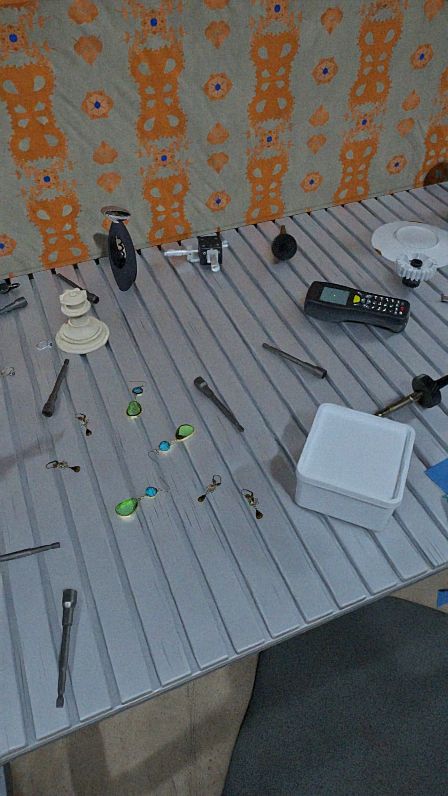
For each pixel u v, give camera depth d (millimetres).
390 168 1151
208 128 944
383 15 928
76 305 822
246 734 1143
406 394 801
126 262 919
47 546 632
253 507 676
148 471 711
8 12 733
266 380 820
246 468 714
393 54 982
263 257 1035
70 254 1006
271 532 653
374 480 624
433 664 1234
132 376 825
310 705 1179
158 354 858
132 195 974
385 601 1329
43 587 616
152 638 572
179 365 841
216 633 575
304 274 999
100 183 938
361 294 901
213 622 583
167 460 723
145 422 766
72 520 677
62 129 857
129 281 948
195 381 802
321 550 638
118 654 561
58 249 990
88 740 1140
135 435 750
